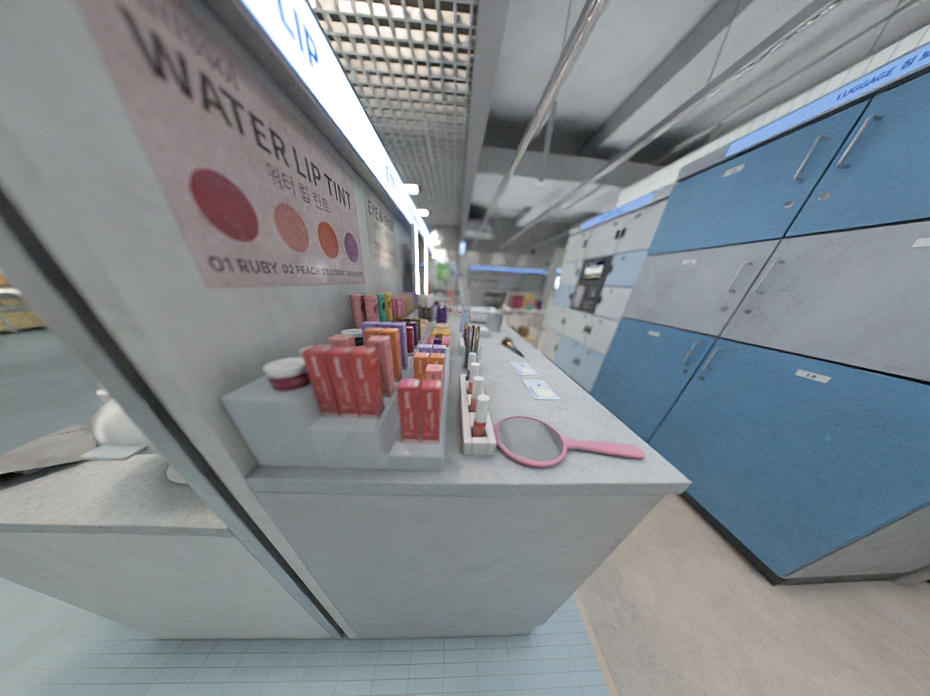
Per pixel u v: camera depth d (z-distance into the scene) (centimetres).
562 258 459.7
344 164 42.1
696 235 105.6
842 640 64.4
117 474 36.4
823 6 86.5
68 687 50.7
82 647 56.4
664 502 108.2
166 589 40.7
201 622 51.6
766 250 80.6
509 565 37.6
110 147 13.5
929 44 51.2
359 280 52.2
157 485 35.0
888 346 56.1
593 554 36.5
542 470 27.8
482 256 806.7
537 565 38.0
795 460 71.3
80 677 52.1
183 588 40.5
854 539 59.5
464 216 379.4
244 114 21.9
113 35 13.2
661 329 123.1
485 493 26.5
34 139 11.0
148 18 14.6
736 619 68.4
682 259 112.3
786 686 56.2
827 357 65.9
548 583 42.7
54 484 33.9
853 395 61.0
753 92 226.0
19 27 10.3
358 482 24.9
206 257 19.4
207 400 20.2
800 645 63.3
